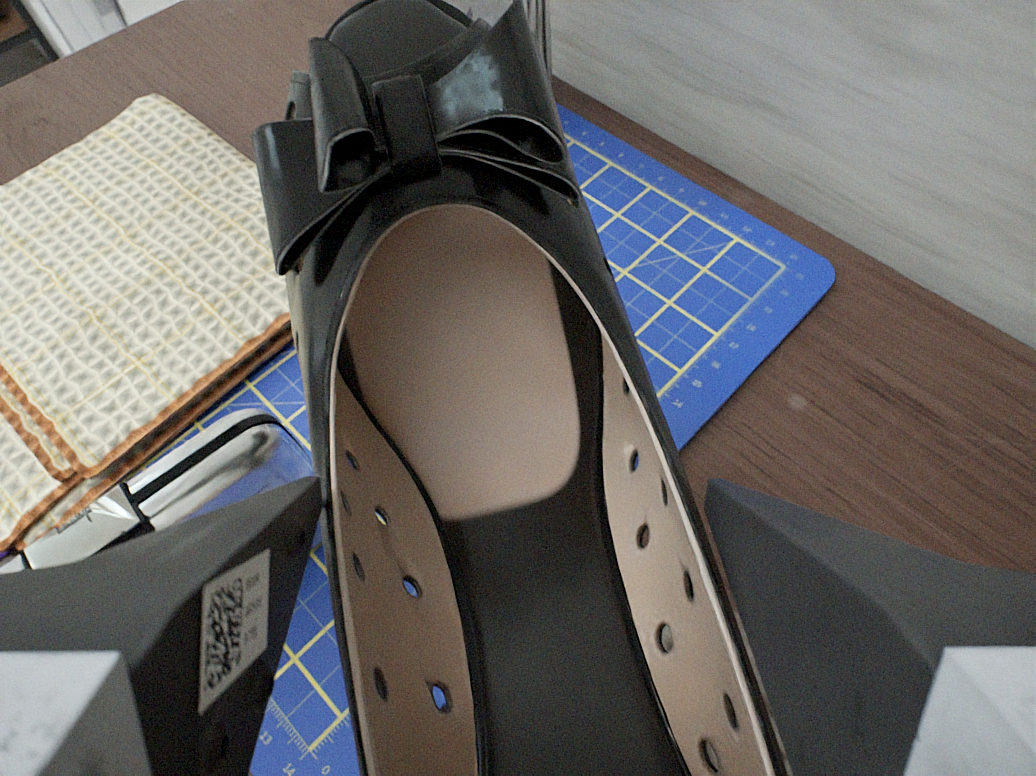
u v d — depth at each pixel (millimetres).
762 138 338
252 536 84
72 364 273
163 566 74
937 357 280
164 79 398
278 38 415
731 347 282
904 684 62
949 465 255
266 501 100
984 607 66
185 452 181
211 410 276
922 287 299
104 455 253
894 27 261
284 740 213
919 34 257
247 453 181
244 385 282
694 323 289
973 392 271
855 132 300
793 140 326
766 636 93
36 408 262
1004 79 246
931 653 60
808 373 278
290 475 199
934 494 250
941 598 68
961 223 292
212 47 413
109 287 294
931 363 279
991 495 249
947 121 269
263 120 375
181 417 269
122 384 267
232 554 78
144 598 65
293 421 272
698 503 251
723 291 297
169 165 337
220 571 74
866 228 327
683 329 288
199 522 90
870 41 271
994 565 236
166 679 62
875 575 74
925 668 60
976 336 285
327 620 231
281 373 284
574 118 361
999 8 233
